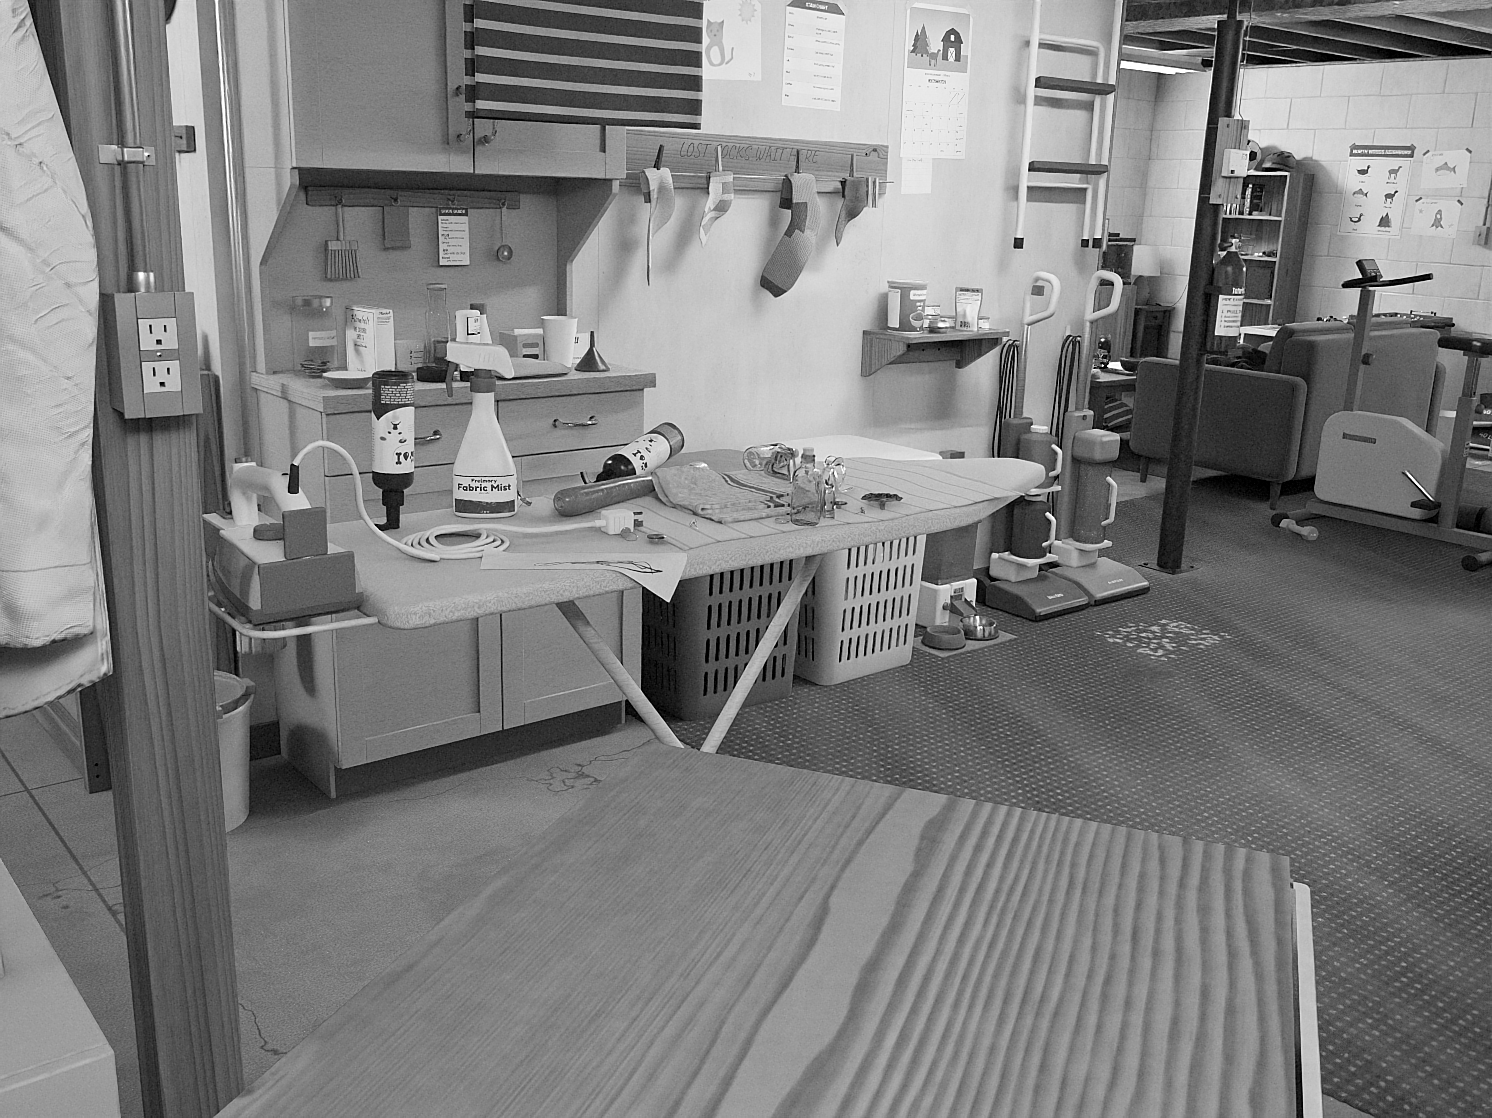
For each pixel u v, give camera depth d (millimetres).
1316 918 2647
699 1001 950
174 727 1407
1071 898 1108
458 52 2837
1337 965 2486
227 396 2982
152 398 1272
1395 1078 2169
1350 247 8908
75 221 1049
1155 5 5246
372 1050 884
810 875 1130
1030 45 4204
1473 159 8252
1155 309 9780
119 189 1262
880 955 1016
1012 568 4542
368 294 3116
